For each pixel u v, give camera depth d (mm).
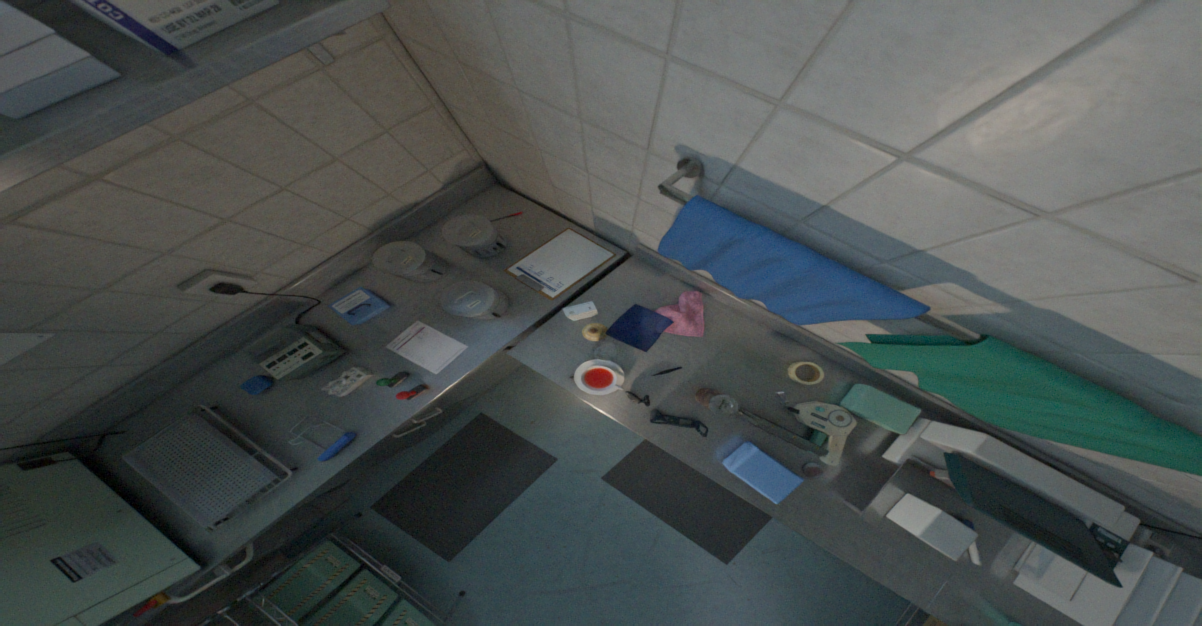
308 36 346
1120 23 160
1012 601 687
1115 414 341
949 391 505
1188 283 250
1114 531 613
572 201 819
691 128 375
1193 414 369
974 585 645
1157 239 233
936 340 426
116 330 615
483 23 398
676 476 1537
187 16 306
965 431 668
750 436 780
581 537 1464
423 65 578
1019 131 219
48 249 463
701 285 840
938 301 424
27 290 483
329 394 753
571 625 1368
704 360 834
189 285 623
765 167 369
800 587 1415
